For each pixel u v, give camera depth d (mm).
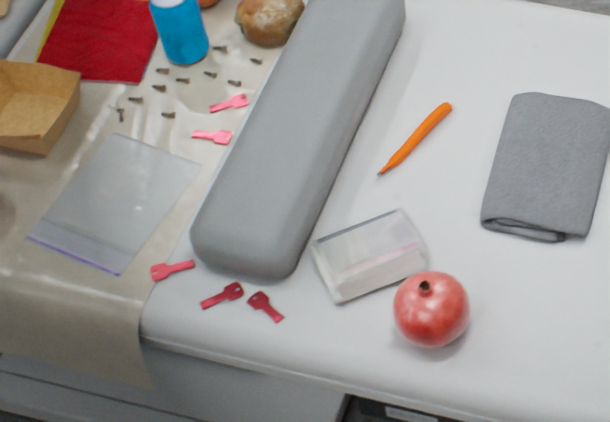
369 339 1596
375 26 1838
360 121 1821
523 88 1855
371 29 1832
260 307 1624
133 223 1713
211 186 1683
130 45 1916
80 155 1789
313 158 1691
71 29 1940
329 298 1635
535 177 1724
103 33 1934
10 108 1846
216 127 1817
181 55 1869
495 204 1698
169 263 1673
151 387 1712
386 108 1836
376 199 1733
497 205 1696
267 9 1882
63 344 1689
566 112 1797
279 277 1639
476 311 1619
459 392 1555
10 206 1736
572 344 1586
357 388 1593
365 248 1662
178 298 1639
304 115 1727
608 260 1664
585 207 1698
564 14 1949
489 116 1823
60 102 1851
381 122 1819
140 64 1890
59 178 1762
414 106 1837
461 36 1924
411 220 1710
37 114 1837
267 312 1619
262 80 1873
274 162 1681
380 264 1646
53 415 2156
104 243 1694
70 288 1651
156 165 1775
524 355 1577
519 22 1940
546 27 1932
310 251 1672
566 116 1793
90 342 1668
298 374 1607
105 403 2155
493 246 1681
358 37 1818
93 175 1766
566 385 1550
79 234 1704
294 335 1601
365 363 1578
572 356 1575
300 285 1648
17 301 1660
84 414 2142
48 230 1709
